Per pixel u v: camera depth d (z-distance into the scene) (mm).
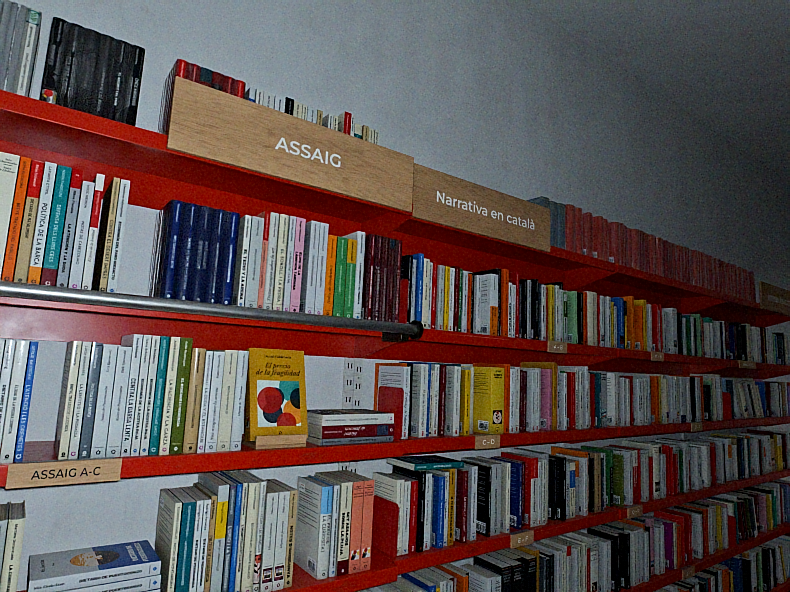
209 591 1043
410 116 1811
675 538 2180
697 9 2258
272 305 1181
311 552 1216
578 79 2460
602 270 2089
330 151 1261
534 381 1726
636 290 2570
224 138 1106
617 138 2623
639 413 2087
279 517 1135
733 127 3296
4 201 894
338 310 1271
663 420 2230
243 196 1409
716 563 2332
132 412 987
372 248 1348
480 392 1636
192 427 1045
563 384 1817
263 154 1156
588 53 2534
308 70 1583
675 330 2348
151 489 1224
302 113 1321
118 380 976
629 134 2698
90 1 1238
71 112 951
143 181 1261
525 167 2162
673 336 2332
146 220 1271
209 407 1069
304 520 1262
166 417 1018
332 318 1155
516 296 1713
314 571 1195
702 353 2535
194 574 1023
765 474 2780
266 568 1107
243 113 1137
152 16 1322
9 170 902
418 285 1476
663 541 2131
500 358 1948
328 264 1267
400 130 1778
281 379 1222
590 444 2258
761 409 2830
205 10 1406
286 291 1192
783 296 3103
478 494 1590
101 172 1208
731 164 3473
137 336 1004
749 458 2701
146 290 1257
